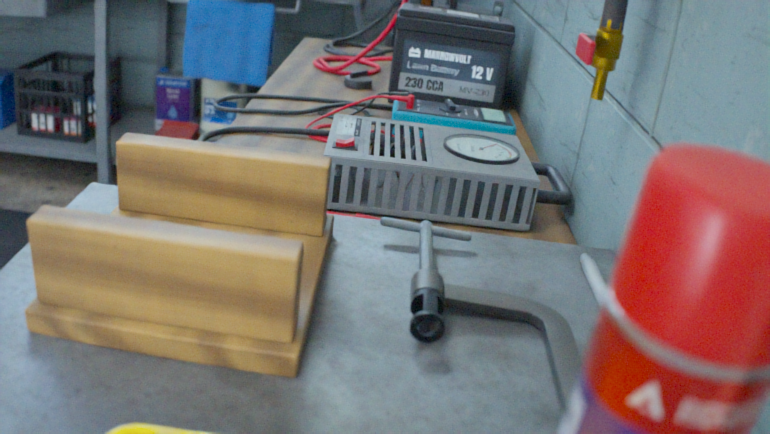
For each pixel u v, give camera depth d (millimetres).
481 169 732
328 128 1000
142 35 2918
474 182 725
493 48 1103
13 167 2753
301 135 959
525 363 449
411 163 722
